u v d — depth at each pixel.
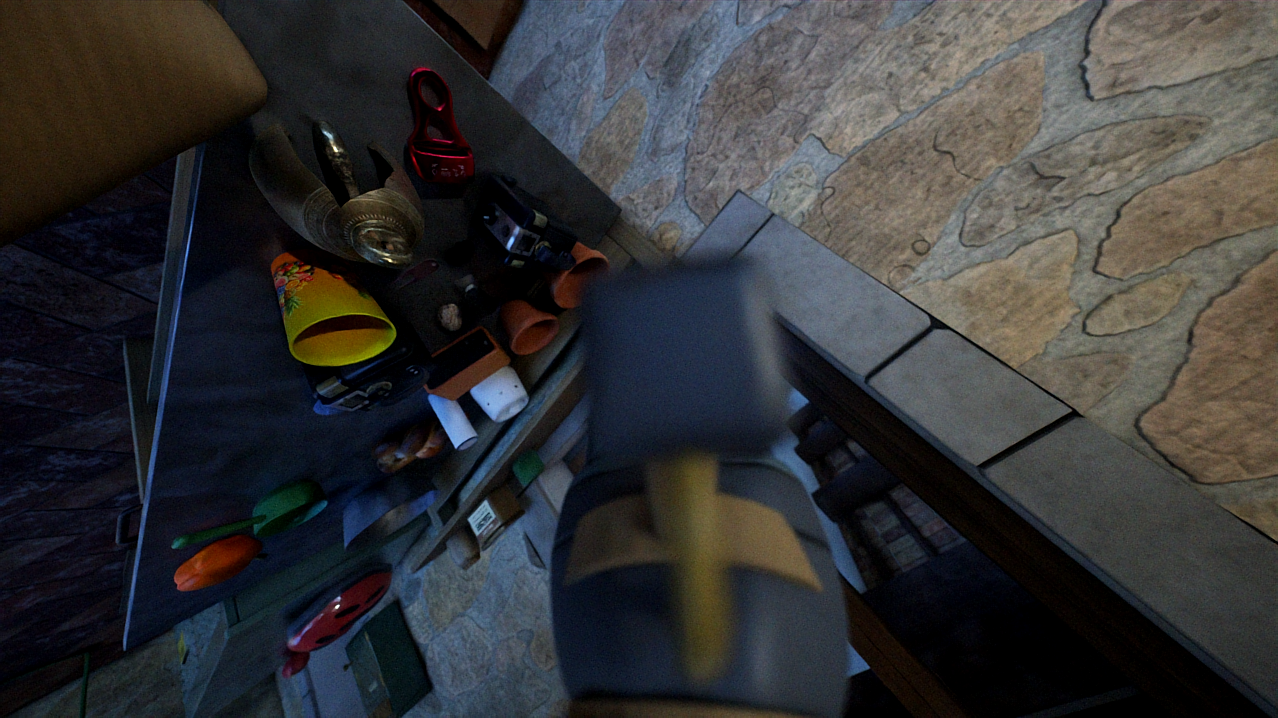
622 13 0.723
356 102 0.254
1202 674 0.446
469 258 0.439
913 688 0.620
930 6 0.469
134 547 1.257
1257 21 0.339
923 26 0.471
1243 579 0.347
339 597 0.852
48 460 0.882
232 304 0.293
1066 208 0.410
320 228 0.231
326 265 0.297
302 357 0.266
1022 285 0.423
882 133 0.499
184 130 0.131
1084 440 0.401
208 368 0.317
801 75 0.546
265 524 0.477
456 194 0.369
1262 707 0.400
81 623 1.365
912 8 0.483
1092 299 0.400
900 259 0.487
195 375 0.314
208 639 0.747
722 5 0.621
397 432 0.647
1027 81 0.422
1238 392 0.347
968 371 0.451
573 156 0.803
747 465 0.072
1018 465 0.429
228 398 0.353
